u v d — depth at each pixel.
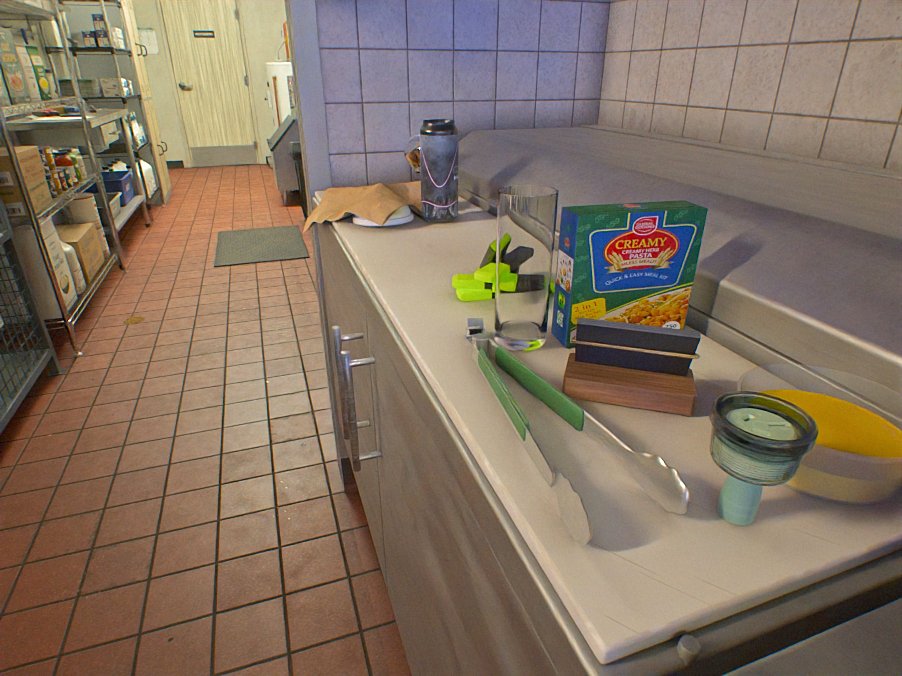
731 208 0.603
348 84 1.196
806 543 0.310
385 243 0.856
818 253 0.495
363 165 1.278
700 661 0.265
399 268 0.747
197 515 1.558
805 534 0.317
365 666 1.162
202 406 2.068
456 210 0.973
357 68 1.189
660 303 0.533
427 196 0.950
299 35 1.126
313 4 1.112
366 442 0.982
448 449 0.440
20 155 2.174
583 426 0.395
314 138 1.217
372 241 0.866
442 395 0.457
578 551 0.306
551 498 0.344
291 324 2.742
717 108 1.059
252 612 1.278
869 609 0.311
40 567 1.389
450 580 0.518
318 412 2.034
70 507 1.584
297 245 3.965
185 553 1.434
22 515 1.553
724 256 0.558
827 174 0.755
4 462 1.765
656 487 0.335
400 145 1.287
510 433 0.406
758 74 0.963
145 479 1.695
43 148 2.472
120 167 4.678
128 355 2.440
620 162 0.846
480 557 0.413
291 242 4.035
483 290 0.641
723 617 0.280
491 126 1.342
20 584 1.342
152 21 6.492
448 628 0.558
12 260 2.065
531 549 0.320
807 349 0.458
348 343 1.022
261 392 2.160
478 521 0.391
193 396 2.132
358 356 0.913
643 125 1.266
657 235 0.500
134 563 1.404
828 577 0.305
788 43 0.901
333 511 1.575
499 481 0.359
